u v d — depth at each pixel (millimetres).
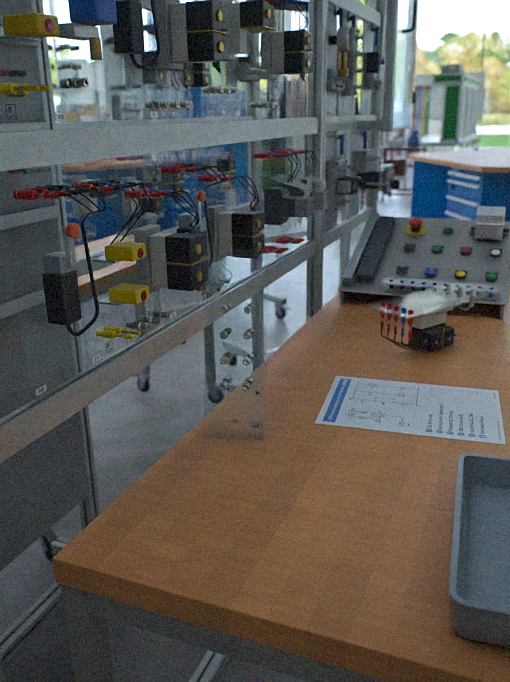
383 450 989
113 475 2427
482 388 1201
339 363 1332
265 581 718
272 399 1171
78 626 789
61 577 766
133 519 832
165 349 1102
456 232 1832
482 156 5467
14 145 731
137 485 908
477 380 1237
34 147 760
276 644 670
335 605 682
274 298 4206
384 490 886
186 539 791
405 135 19504
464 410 1114
